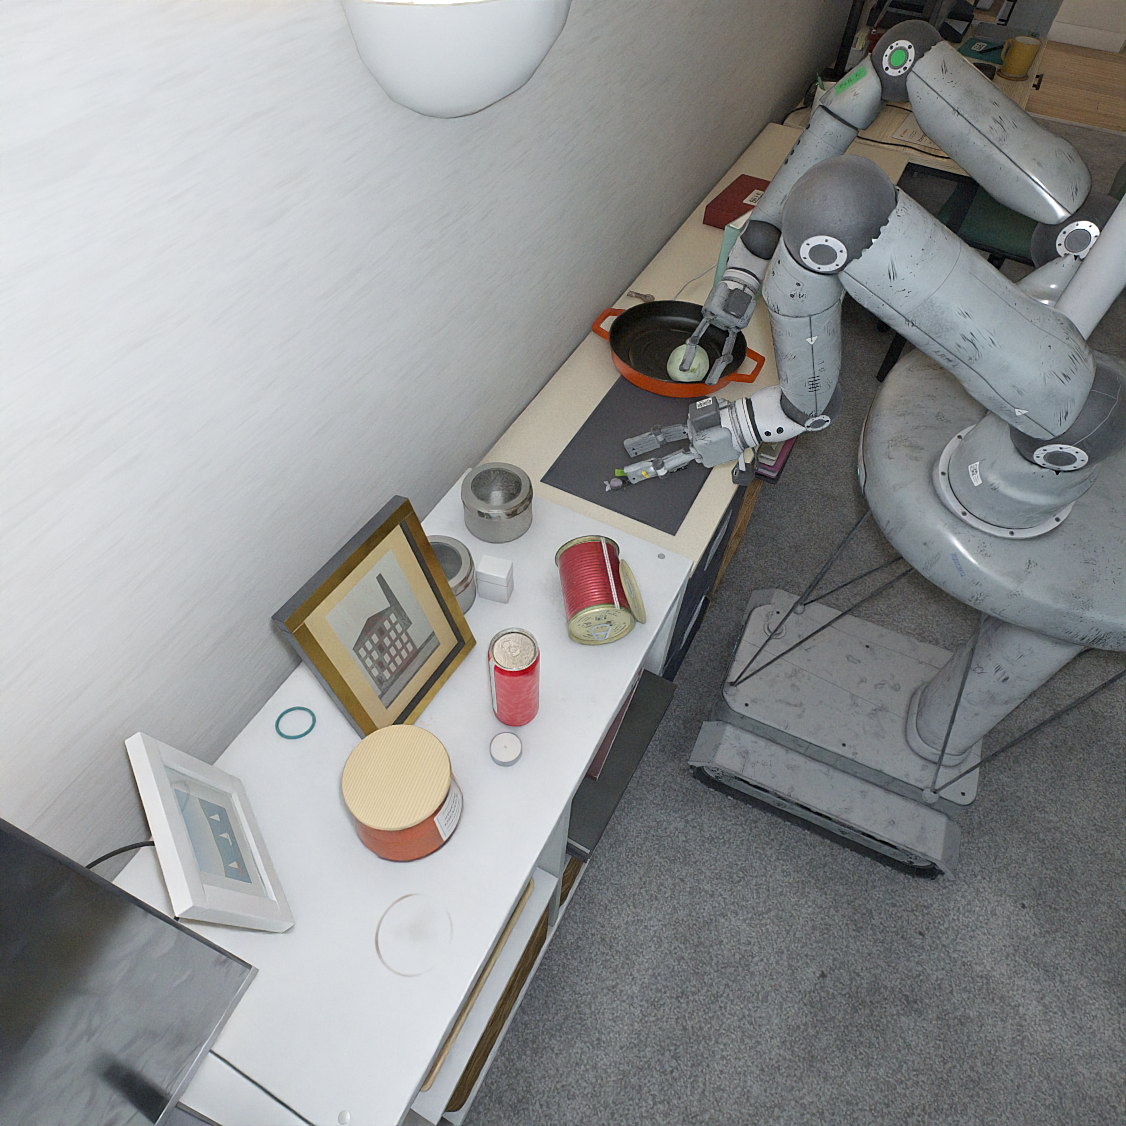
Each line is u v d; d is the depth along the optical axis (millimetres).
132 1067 537
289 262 697
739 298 1160
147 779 668
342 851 806
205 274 619
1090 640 856
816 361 786
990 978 1438
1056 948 1475
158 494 665
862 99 1022
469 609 1004
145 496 653
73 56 467
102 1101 516
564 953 1441
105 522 626
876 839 1583
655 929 1472
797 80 2259
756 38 1725
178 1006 569
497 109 903
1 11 425
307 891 779
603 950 1446
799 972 1434
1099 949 1476
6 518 546
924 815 1472
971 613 1971
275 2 579
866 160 610
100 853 783
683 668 1840
